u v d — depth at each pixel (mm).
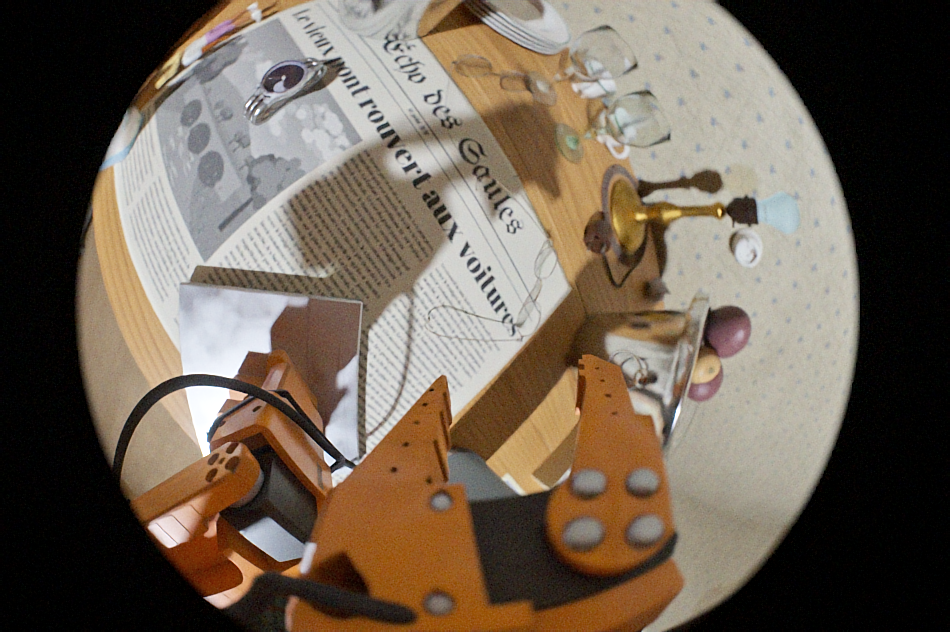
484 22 204
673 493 884
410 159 198
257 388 71
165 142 71
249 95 111
